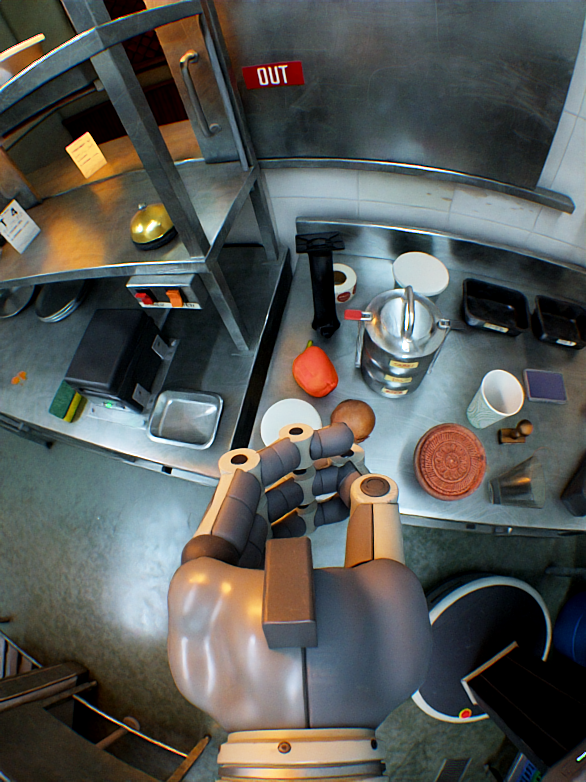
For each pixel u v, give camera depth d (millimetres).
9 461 1742
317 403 625
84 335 619
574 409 522
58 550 1470
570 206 404
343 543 1299
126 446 658
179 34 299
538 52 190
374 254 724
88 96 1384
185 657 99
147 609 1302
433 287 582
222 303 544
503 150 379
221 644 95
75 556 1445
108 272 497
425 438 474
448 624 885
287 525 216
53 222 612
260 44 317
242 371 676
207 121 473
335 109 415
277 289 751
